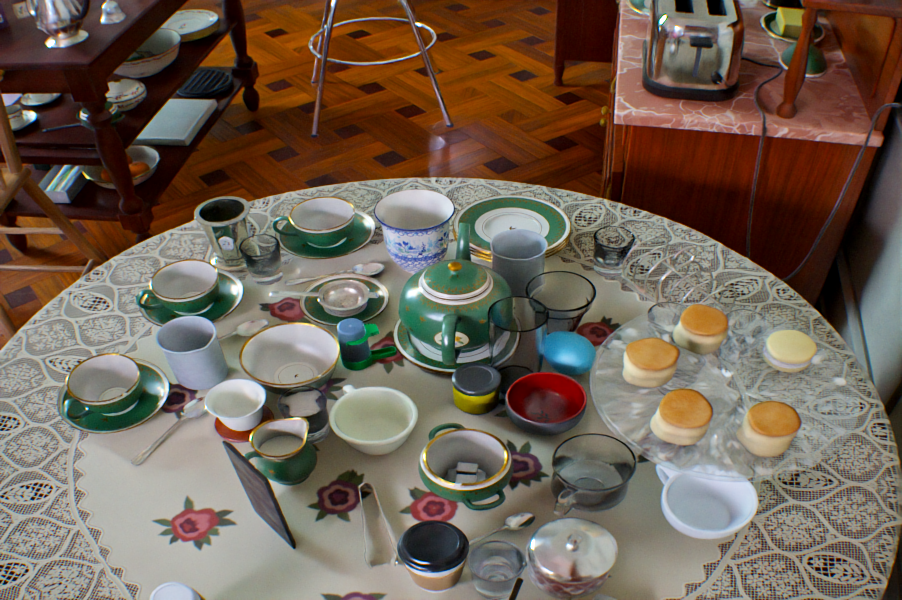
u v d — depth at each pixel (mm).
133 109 2322
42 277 2432
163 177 2465
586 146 2840
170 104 2738
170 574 950
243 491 1037
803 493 1008
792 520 980
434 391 1149
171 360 1108
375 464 1064
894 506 979
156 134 2602
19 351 1214
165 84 2421
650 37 1515
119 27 2019
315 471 1058
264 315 1263
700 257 1329
